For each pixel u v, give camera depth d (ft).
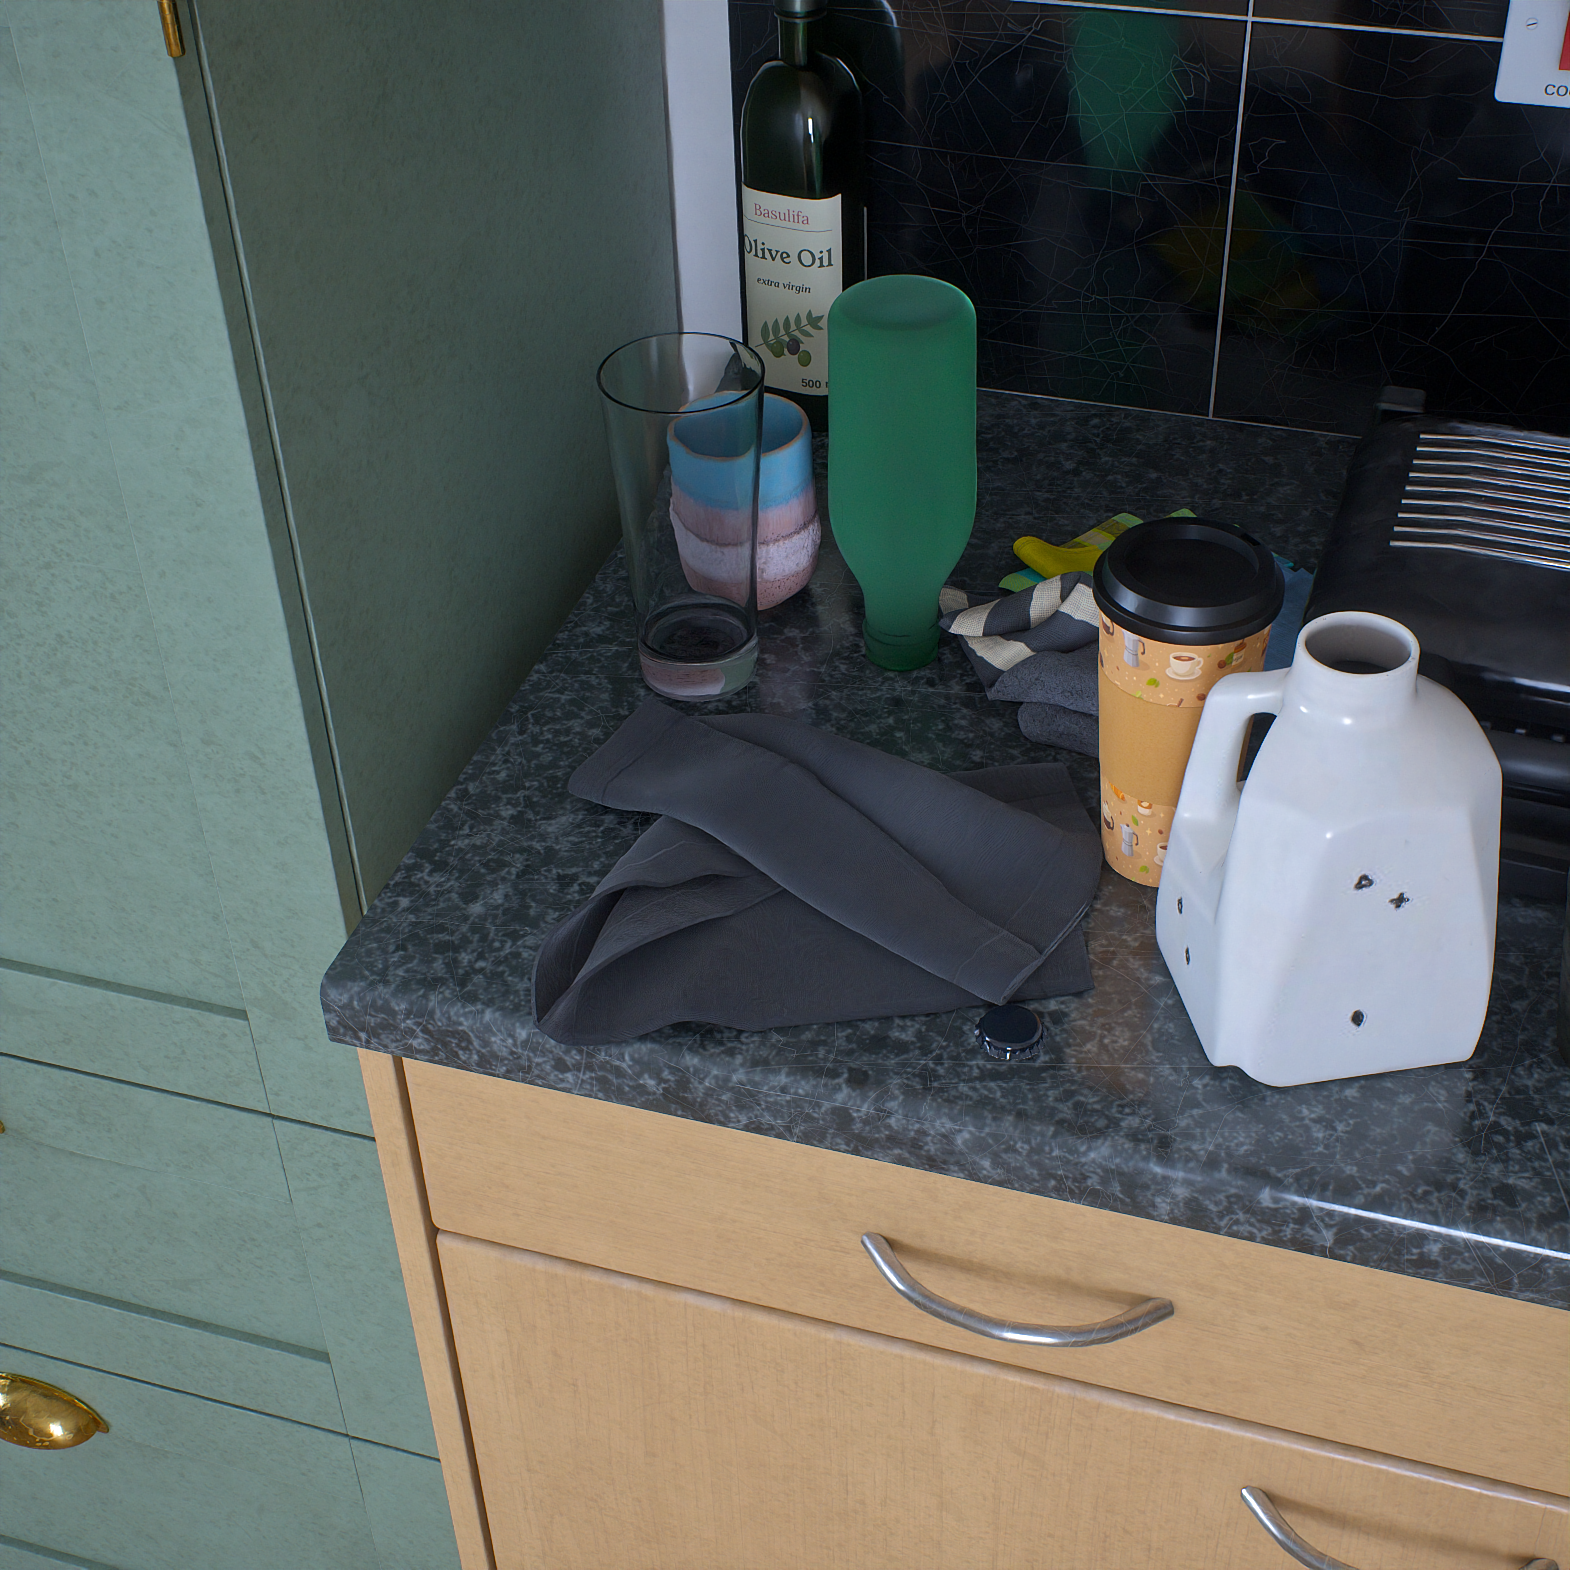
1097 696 3.717
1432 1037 3.158
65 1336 4.865
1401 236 4.258
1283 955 3.018
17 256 3.175
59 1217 4.637
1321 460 4.481
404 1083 3.631
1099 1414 3.565
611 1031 3.291
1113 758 3.408
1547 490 3.664
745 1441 3.902
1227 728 3.107
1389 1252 3.061
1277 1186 3.063
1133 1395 3.539
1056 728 3.761
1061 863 3.477
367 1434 4.733
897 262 4.605
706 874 3.513
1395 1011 3.113
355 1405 4.678
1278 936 3.006
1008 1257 3.404
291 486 3.344
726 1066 3.259
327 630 3.531
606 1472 4.093
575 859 3.610
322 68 3.224
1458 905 3.011
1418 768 2.920
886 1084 3.216
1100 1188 3.156
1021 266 4.528
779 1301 3.638
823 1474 3.891
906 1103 3.193
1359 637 3.021
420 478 3.755
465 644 4.046
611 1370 3.895
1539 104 4.010
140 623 3.537
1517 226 4.181
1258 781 2.951
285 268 3.220
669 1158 3.505
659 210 4.604
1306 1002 3.074
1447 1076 3.199
